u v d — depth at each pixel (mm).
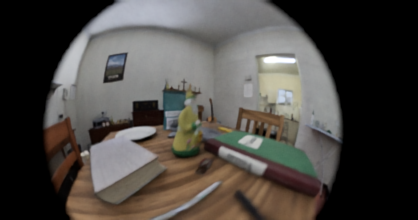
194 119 195
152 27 895
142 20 550
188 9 494
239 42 1200
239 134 307
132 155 131
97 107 997
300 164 86
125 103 1350
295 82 1447
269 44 651
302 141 633
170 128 435
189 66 1811
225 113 2161
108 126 990
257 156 155
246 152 175
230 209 79
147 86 1495
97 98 947
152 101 1288
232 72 1704
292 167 90
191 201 89
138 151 147
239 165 165
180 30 1194
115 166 93
